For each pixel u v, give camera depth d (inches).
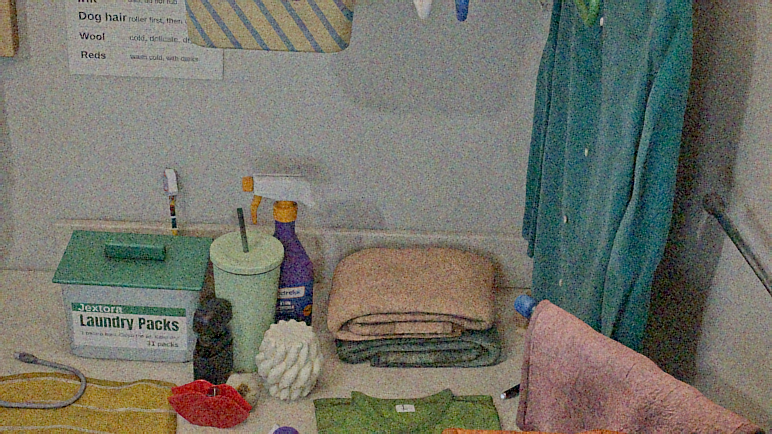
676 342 59.19
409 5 66.09
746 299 50.34
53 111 68.06
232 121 68.93
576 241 59.45
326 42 54.25
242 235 62.52
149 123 68.73
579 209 59.53
